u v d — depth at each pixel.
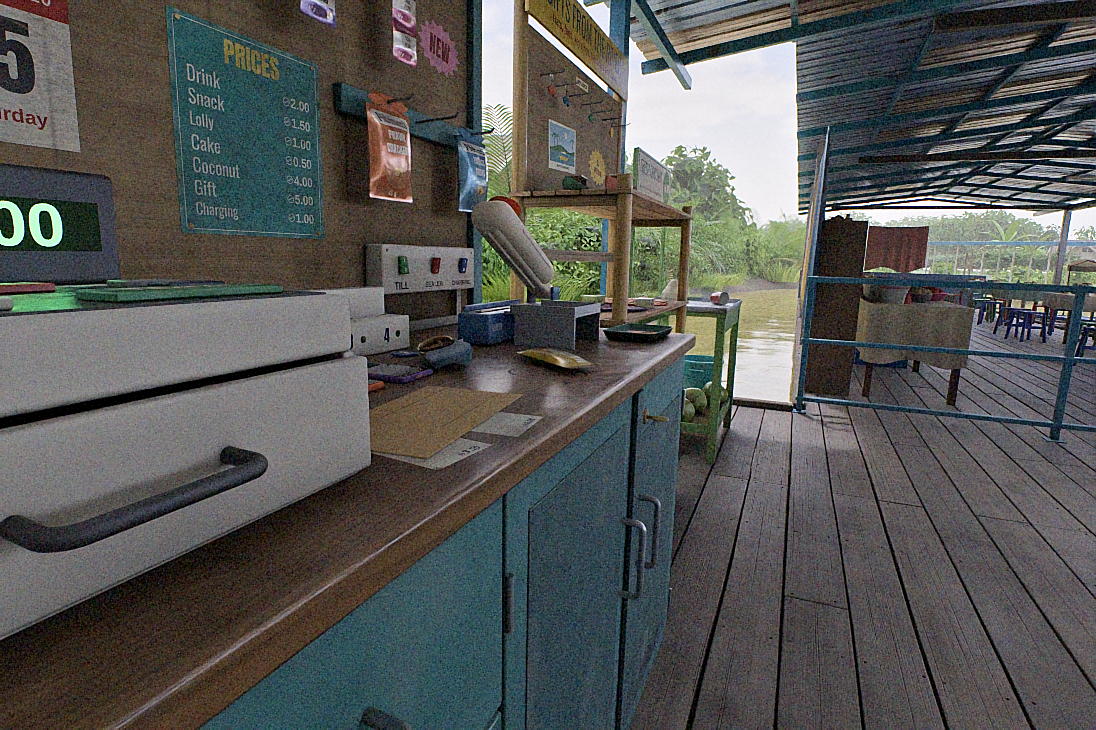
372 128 1.011
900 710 1.327
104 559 0.258
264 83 0.883
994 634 1.607
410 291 1.204
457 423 0.568
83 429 0.246
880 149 7.467
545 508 0.605
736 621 1.667
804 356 3.982
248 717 0.275
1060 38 4.217
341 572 0.301
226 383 0.316
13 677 0.215
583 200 1.589
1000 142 8.278
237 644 0.244
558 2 1.722
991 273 49.170
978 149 8.266
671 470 1.288
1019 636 1.597
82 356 0.256
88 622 0.251
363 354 0.936
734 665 1.480
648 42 3.796
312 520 0.357
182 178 0.780
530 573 0.583
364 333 0.934
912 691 1.388
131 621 0.253
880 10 3.358
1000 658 1.512
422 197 1.283
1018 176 10.571
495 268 10.958
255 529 0.343
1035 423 3.478
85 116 0.664
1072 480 2.818
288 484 0.355
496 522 0.506
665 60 3.569
